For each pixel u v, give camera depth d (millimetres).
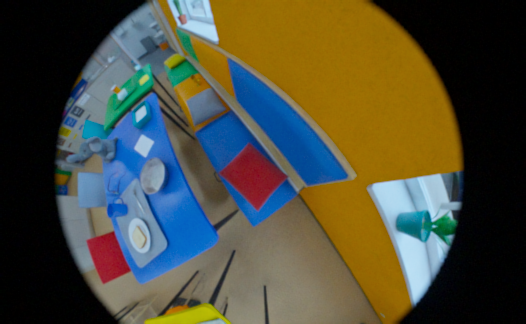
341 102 242
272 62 335
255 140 814
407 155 152
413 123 114
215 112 780
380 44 84
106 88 840
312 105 340
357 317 748
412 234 180
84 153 280
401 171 180
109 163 460
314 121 368
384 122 171
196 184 1175
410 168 154
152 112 530
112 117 549
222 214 1115
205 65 794
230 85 685
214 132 807
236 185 644
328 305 852
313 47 189
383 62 102
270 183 637
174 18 627
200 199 1143
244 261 1013
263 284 952
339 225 666
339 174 353
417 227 166
